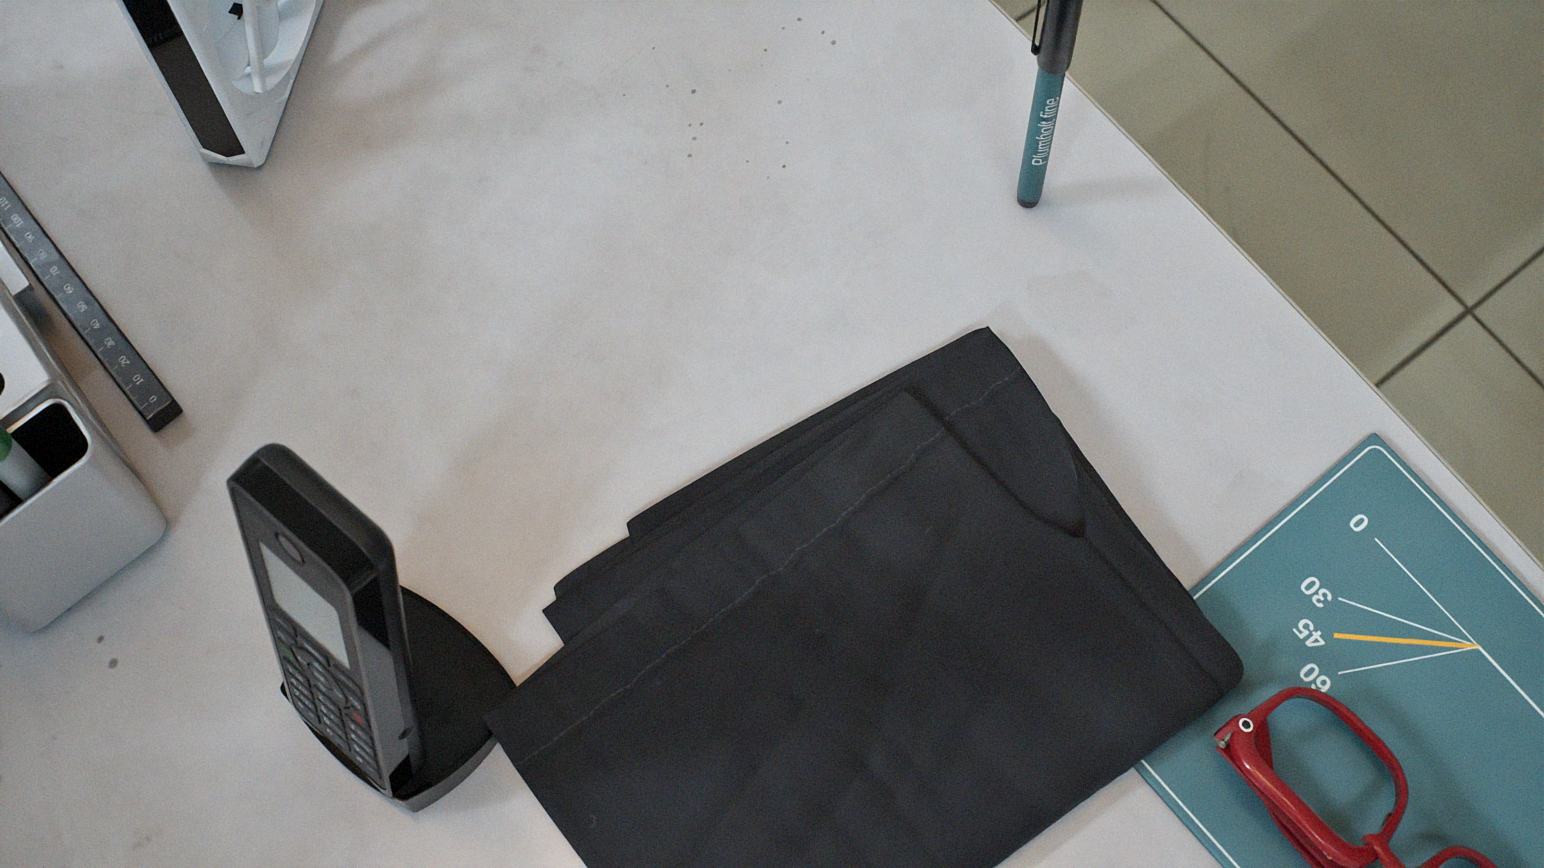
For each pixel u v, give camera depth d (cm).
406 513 61.3
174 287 64.9
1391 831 54.2
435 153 67.1
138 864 56.4
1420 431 144.8
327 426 62.6
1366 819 56.4
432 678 57.9
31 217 64.9
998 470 61.0
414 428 62.5
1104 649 58.0
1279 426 62.3
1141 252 65.1
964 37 69.0
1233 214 153.1
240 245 65.6
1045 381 63.1
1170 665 57.4
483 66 68.6
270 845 56.7
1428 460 61.7
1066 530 60.1
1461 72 159.1
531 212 66.0
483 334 64.0
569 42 69.0
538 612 59.8
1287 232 152.4
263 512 45.1
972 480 60.6
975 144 67.0
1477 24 161.3
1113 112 157.3
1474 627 59.0
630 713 57.7
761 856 55.6
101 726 58.2
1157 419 62.4
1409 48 160.1
